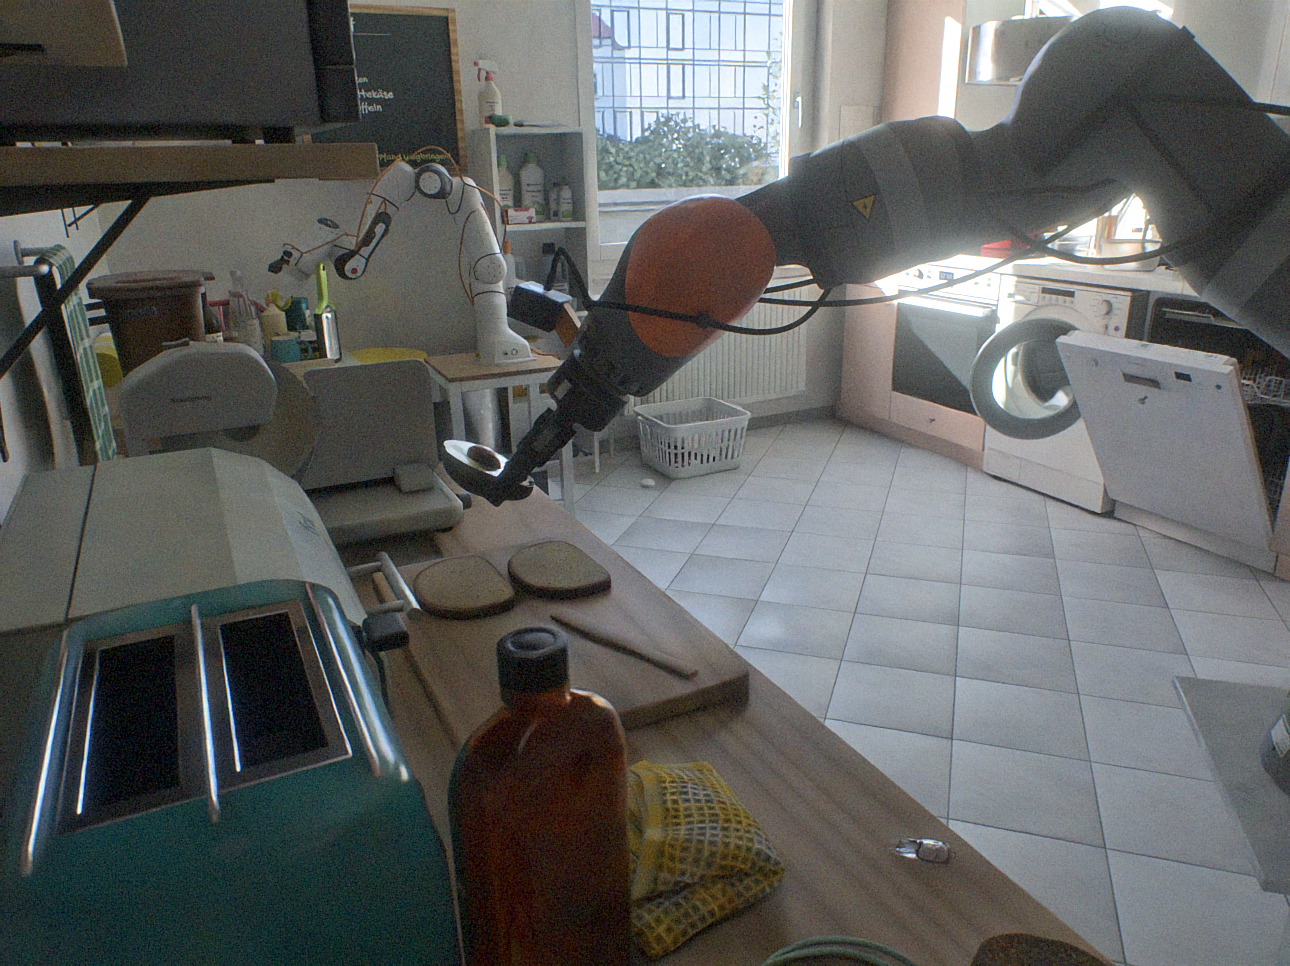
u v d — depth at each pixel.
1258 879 0.766
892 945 0.521
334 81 0.758
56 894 0.314
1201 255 0.800
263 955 0.328
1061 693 2.416
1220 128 0.761
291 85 0.745
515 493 0.960
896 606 2.900
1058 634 2.711
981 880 0.566
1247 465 2.829
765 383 4.636
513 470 0.915
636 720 0.722
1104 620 2.786
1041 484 3.778
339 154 0.752
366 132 3.598
